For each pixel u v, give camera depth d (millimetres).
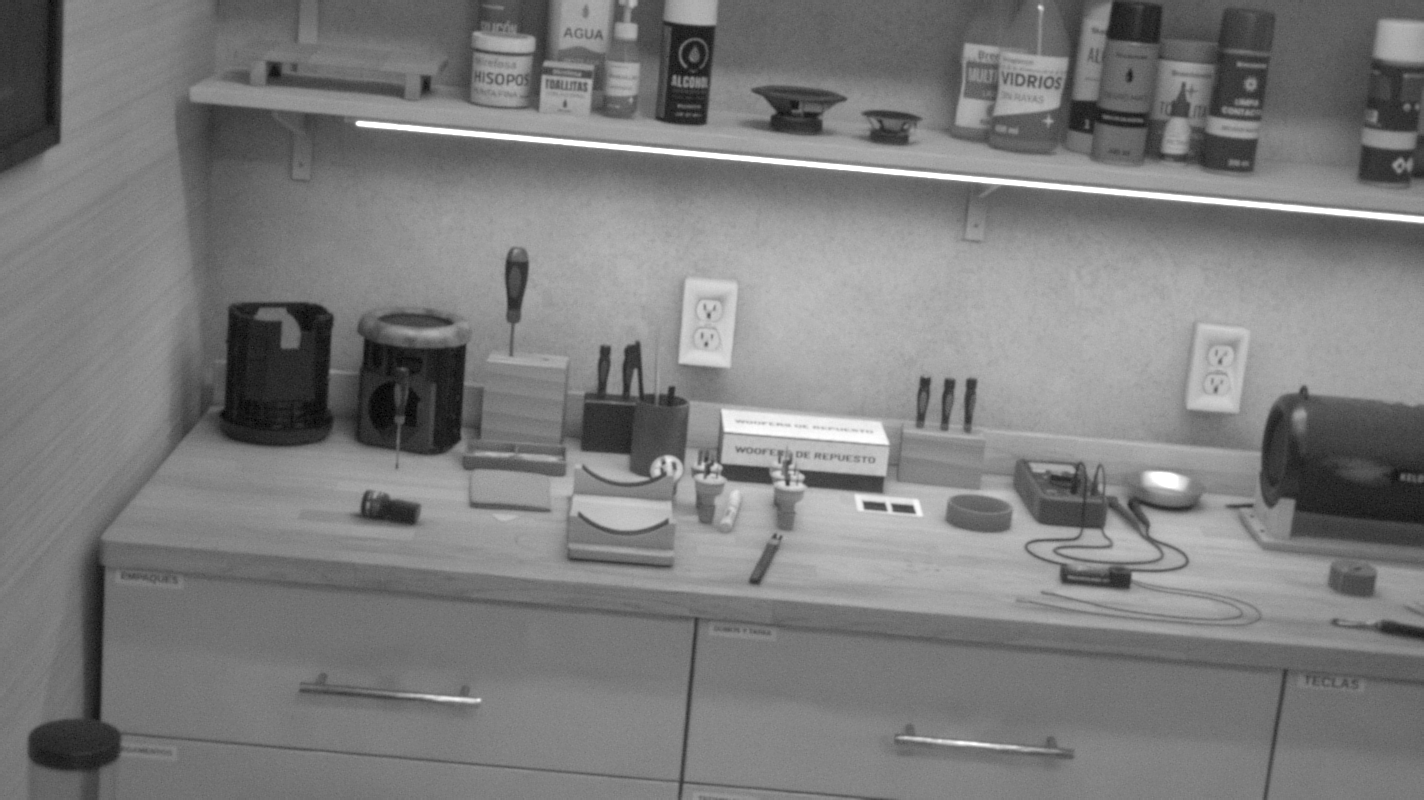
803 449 2958
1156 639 2553
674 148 2810
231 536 2583
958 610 2561
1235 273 3082
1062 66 2855
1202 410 3091
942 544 2790
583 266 3086
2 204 2140
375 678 2598
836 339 3108
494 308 3101
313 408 2956
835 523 2834
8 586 2273
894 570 2677
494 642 2586
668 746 2615
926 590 2618
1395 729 2603
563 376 3003
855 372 3119
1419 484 2858
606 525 2695
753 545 2721
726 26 3007
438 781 2628
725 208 3065
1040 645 2555
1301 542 2892
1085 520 2908
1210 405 3088
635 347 2929
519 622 2580
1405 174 2873
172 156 2822
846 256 3080
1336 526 2976
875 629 2552
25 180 2207
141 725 2614
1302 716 2600
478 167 3055
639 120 2862
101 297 2537
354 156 3052
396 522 2684
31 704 2397
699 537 2732
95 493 2588
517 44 2834
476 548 2619
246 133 3046
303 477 2821
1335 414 2873
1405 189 2880
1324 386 3119
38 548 2370
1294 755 2612
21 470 2282
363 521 2677
